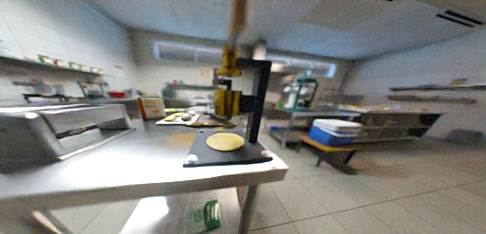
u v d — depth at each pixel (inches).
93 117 10.21
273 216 24.76
